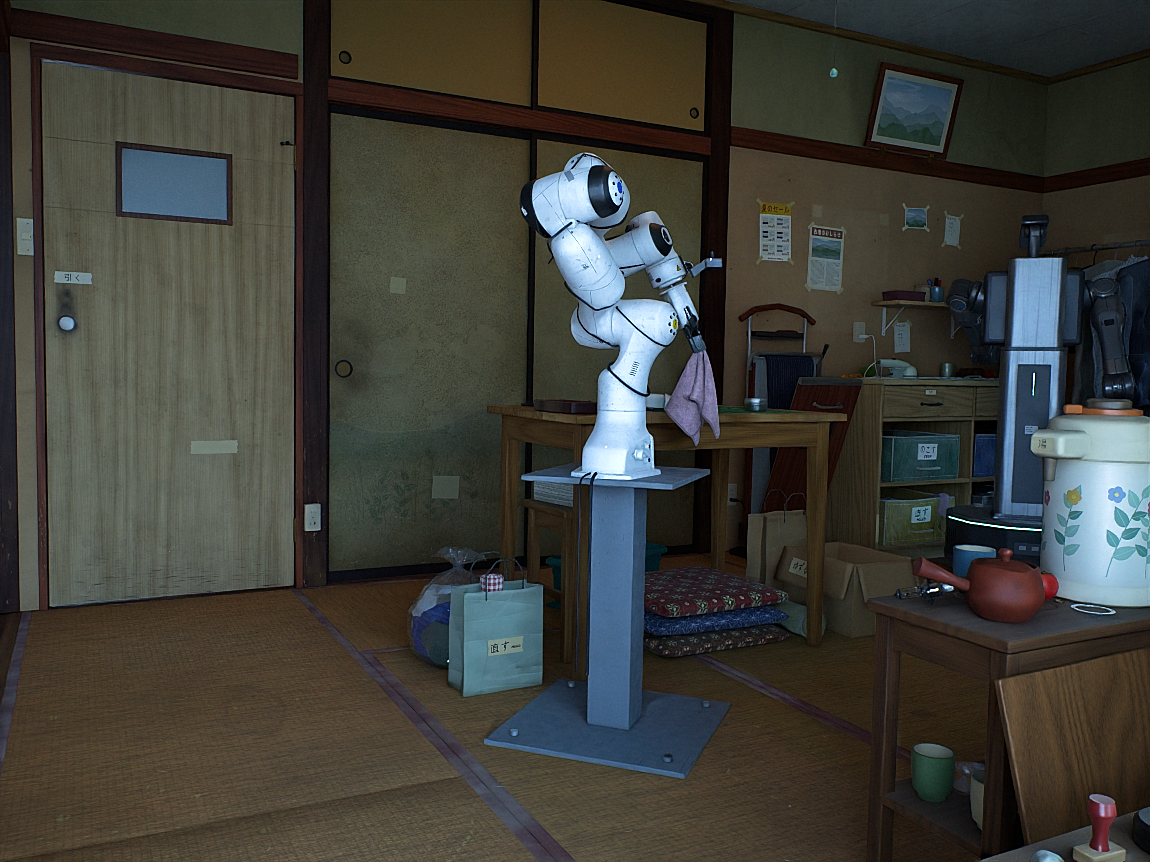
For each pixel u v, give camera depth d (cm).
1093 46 463.7
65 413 311.5
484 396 382.8
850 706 236.0
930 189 480.9
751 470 416.1
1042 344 371.1
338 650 273.6
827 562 304.2
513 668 243.2
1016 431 374.2
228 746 203.9
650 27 402.6
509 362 386.8
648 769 194.3
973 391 430.7
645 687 247.0
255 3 329.6
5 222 299.1
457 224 373.0
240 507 338.5
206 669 254.6
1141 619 143.7
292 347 343.2
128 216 316.0
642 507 217.1
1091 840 92.6
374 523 365.5
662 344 208.3
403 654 271.0
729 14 417.6
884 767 152.4
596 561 214.7
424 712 225.7
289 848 161.5
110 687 239.2
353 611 317.0
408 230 364.2
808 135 443.3
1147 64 467.8
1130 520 149.2
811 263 448.8
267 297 338.1
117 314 316.6
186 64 320.9
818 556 284.6
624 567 212.4
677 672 259.7
